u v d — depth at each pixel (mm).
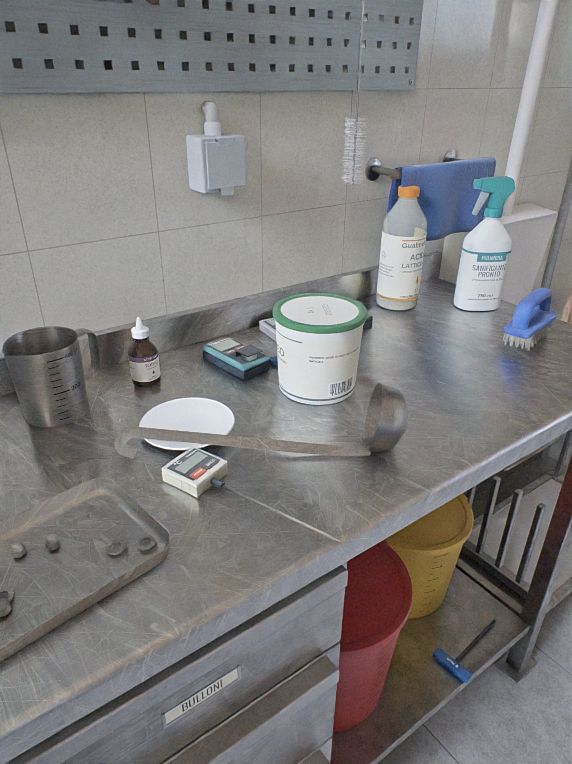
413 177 1069
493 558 1649
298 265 1098
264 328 1036
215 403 797
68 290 851
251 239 1009
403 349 989
